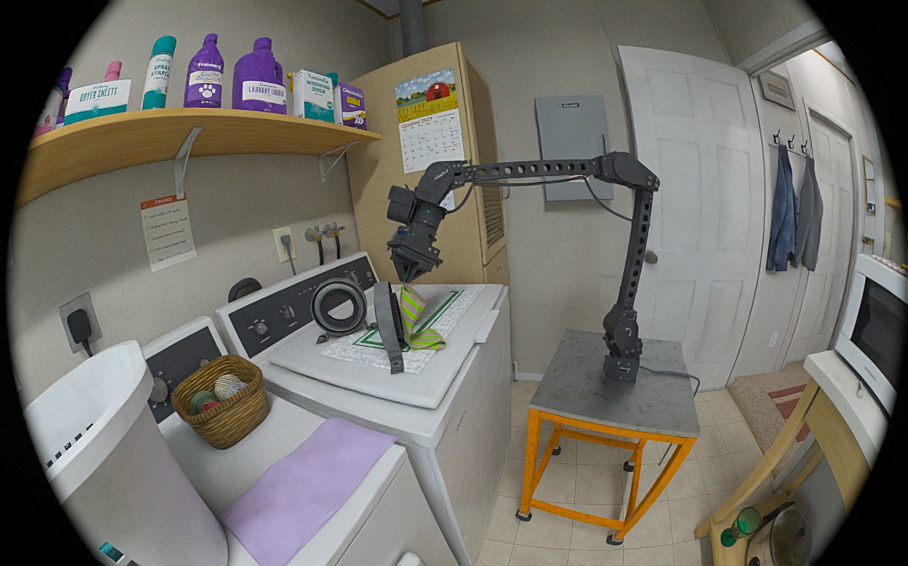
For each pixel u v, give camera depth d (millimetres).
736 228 881
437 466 383
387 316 452
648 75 803
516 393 1659
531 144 1278
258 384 369
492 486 826
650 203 494
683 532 516
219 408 281
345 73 985
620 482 886
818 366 194
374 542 240
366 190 1093
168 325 433
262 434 342
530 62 1098
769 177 710
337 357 536
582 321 1513
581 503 848
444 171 477
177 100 343
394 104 915
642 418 474
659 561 452
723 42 551
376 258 1195
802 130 465
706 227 953
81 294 174
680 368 587
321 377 483
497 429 844
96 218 203
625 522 571
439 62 797
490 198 1125
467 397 523
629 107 924
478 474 627
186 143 361
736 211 854
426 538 375
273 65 441
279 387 495
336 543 186
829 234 573
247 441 321
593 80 1027
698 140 825
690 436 386
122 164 237
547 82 1117
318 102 622
